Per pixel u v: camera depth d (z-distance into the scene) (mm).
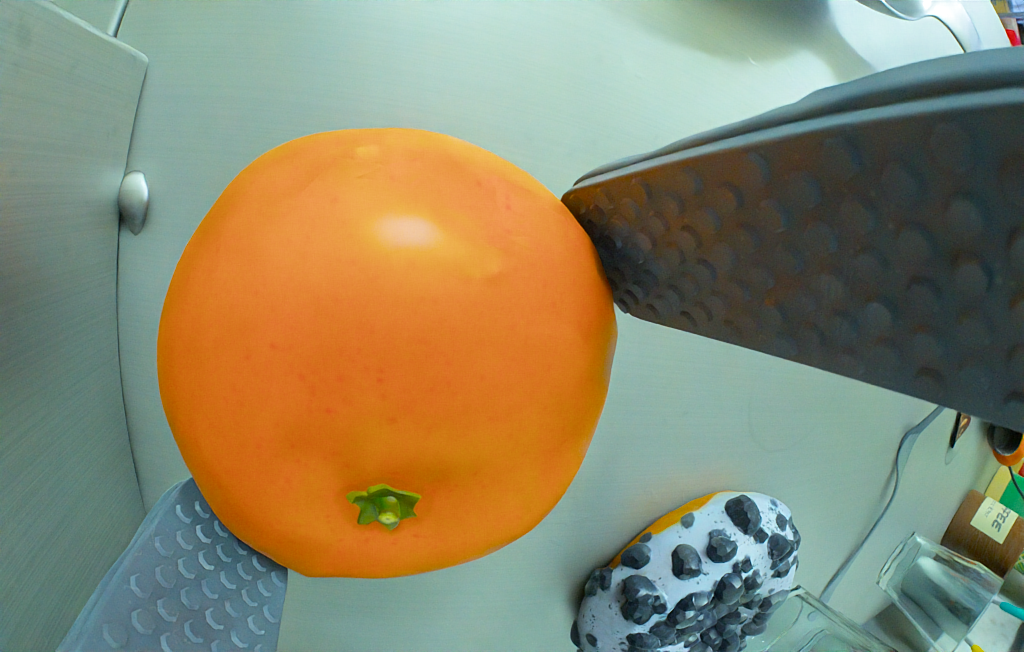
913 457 185
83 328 55
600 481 112
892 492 187
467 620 115
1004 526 234
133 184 61
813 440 138
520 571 114
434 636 114
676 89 89
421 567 54
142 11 52
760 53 92
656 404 110
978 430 243
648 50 85
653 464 116
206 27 58
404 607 107
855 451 153
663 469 117
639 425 110
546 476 53
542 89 82
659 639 98
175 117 62
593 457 109
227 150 68
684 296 53
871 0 71
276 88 67
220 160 68
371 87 73
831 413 138
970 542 264
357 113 74
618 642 101
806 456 140
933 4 74
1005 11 842
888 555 227
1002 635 211
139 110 59
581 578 122
